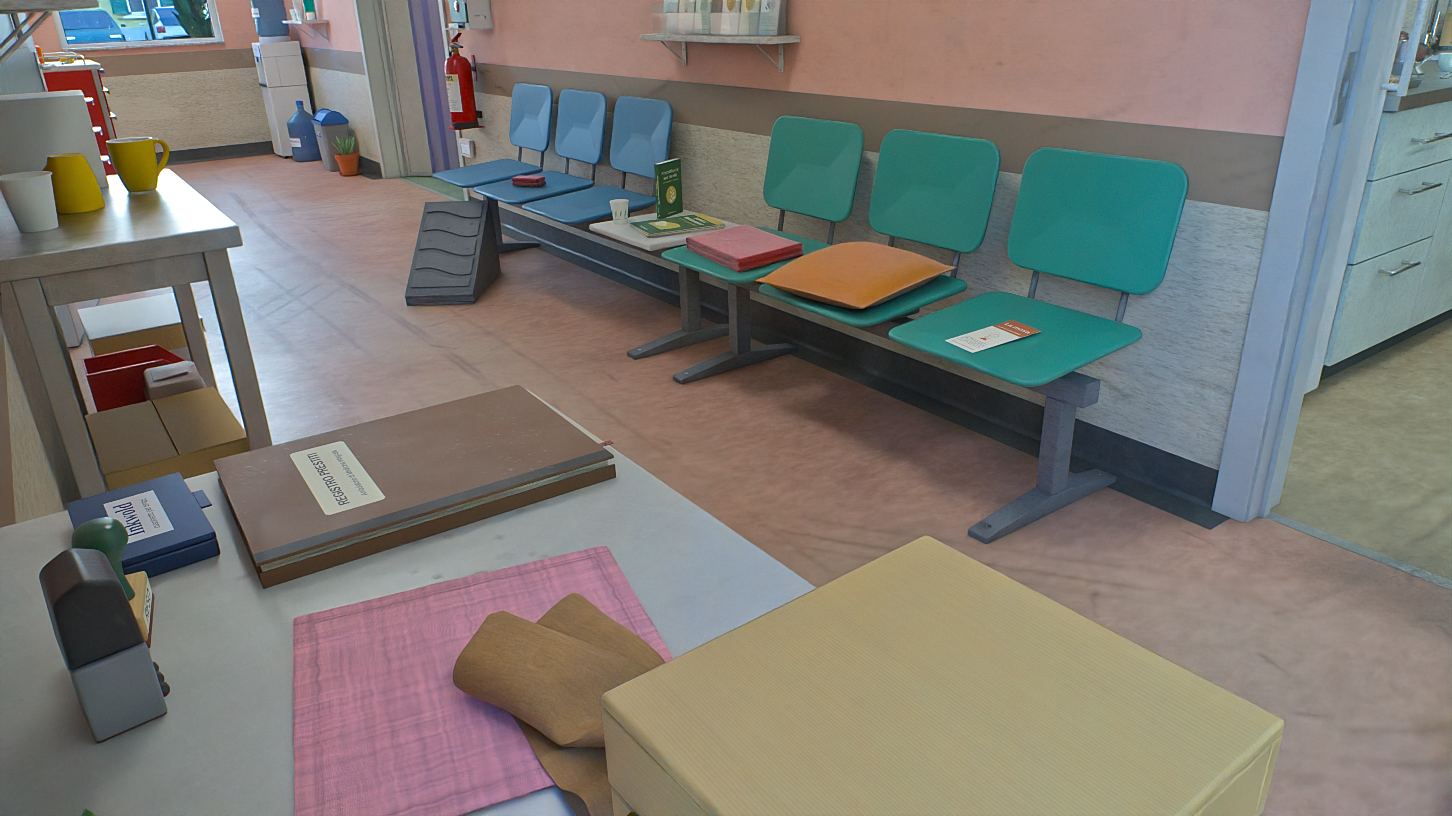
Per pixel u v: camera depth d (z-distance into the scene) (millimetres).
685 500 663
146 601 544
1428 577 2096
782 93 3336
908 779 283
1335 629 1943
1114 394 2548
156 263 1728
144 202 1987
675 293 4252
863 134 3065
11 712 483
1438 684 1784
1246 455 2279
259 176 7607
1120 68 2309
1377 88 2579
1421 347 3370
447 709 471
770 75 3367
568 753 439
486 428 742
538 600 554
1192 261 2281
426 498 640
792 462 2707
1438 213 3080
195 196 2032
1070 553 2232
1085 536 2298
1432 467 2559
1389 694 1764
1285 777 1590
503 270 4727
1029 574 2158
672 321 3907
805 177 3207
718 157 3740
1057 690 317
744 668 332
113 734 463
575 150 4451
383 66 7054
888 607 362
